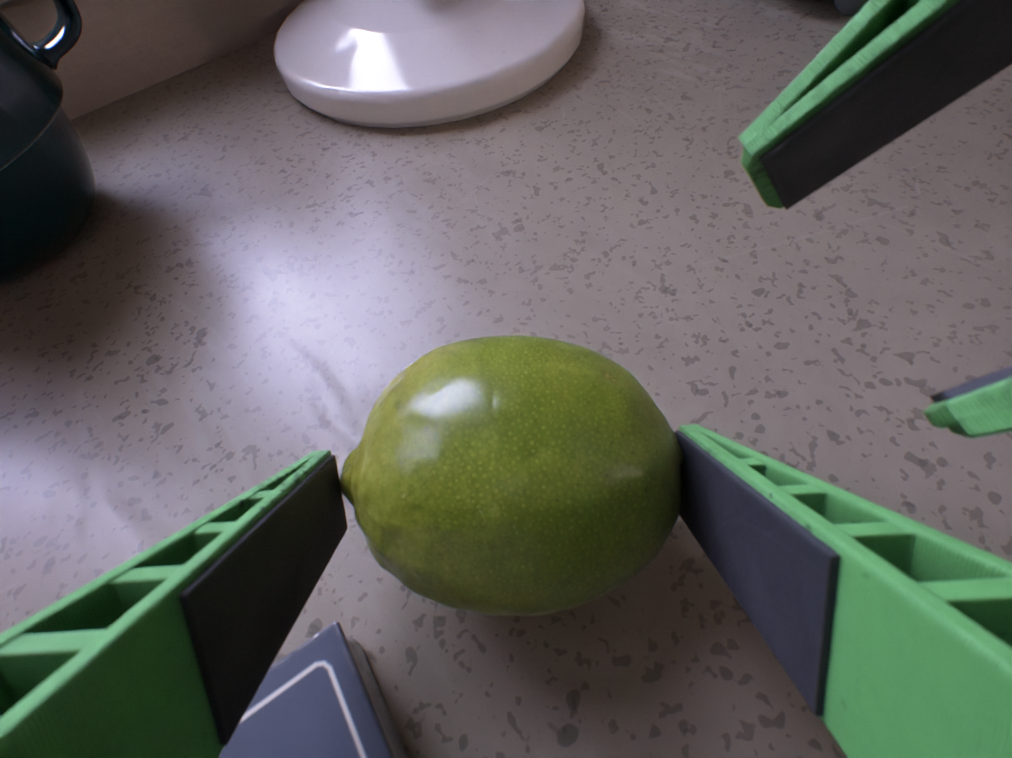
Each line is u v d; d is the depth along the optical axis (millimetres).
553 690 97
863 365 129
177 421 142
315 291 165
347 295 163
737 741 90
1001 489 109
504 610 73
